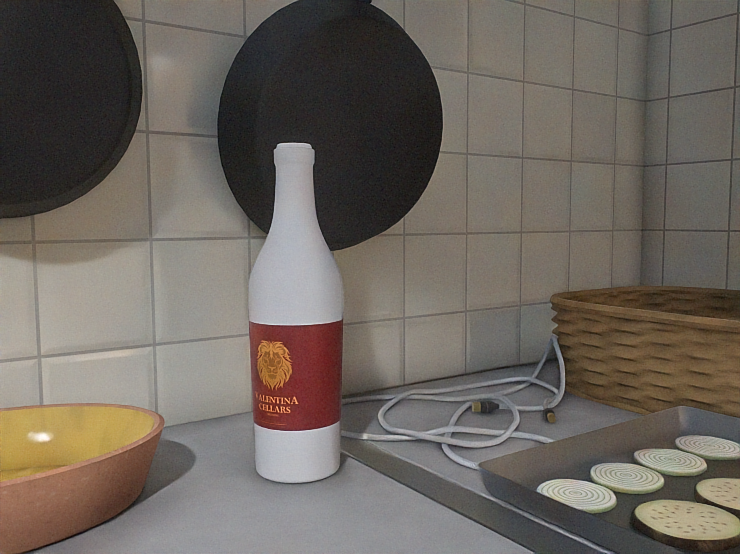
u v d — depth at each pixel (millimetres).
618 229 1157
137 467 515
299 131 689
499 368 1028
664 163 1154
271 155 680
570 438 614
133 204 697
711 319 688
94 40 564
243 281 772
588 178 1103
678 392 732
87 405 612
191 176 729
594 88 1095
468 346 978
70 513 467
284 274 554
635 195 1177
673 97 1134
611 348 795
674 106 1133
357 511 518
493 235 990
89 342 682
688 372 720
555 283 1075
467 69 940
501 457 565
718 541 444
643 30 1157
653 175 1171
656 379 750
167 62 706
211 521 502
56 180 579
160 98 705
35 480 440
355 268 857
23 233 641
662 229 1163
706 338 697
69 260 666
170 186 717
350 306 857
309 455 569
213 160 742
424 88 761
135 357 709
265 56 664
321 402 570
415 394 841
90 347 683
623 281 1175
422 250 917
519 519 503
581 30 1068
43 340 658
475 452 648
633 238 1183
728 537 449
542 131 1034
